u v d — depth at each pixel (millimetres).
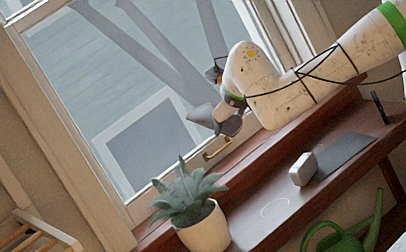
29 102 2441
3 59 2395
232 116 2437
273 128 2075
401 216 3022
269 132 2904
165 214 2429
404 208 3059
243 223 2607
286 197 2617
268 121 2060
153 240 2622
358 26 2040
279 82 2064
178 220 2408
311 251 2987
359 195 3072
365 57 2024
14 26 2530
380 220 2826
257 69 2079
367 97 3055
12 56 2407
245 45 2106
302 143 2912
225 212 2729
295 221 2531
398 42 2013
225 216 2705
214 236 2484
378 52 2019
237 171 2758
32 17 2554
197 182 2465
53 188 2515
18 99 2418
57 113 2487
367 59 2027
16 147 2452
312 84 2038
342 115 2933
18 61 2416
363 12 3018
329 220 3015
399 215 3034
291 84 2009
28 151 2470
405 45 2026
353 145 2693
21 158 2461
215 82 2295
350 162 2613
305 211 2546
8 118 2434
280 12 2923
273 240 2498
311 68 2047
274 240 2500
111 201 2587
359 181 3067
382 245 2925
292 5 2852
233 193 2794
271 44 2977
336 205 3025
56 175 2504
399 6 2009
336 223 3031
